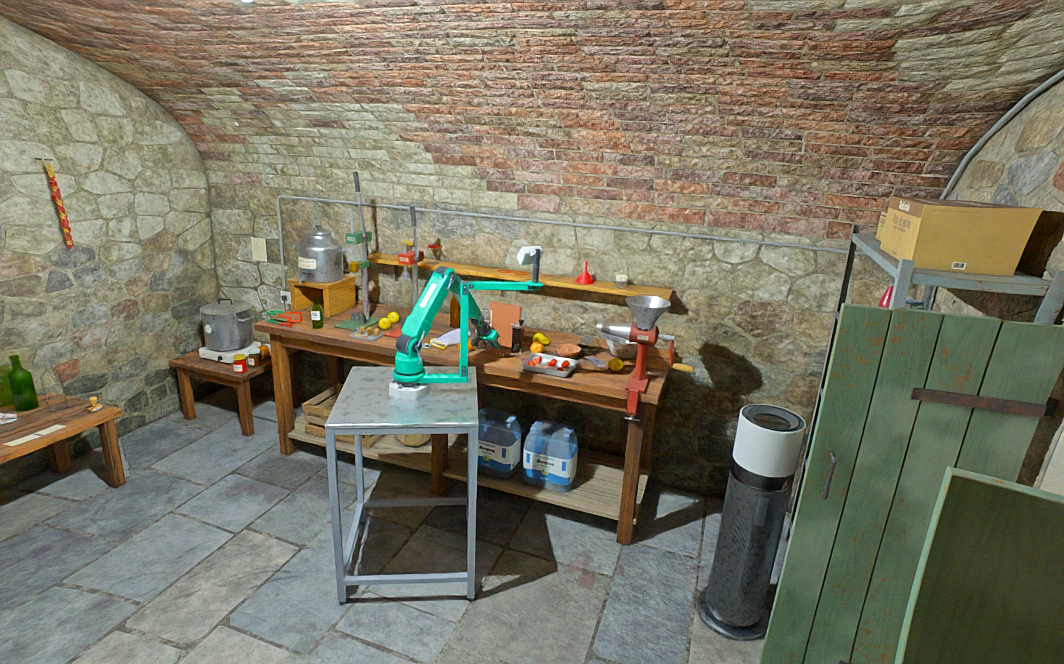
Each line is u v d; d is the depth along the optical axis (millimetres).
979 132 2243
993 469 1663
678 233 3022
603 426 3496
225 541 2806
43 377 3214
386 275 3722
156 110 3577
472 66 2528
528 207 3278
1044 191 1840
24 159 3018
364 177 3568
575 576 2709
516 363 2909
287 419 3517
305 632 2318
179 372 3841
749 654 2312
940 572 815
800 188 2735
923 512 1746
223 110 3465
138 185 3534
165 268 3809
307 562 2705
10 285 3029
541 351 3017
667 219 3040
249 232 4010
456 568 2724
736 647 2344
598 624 2442
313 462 3525
